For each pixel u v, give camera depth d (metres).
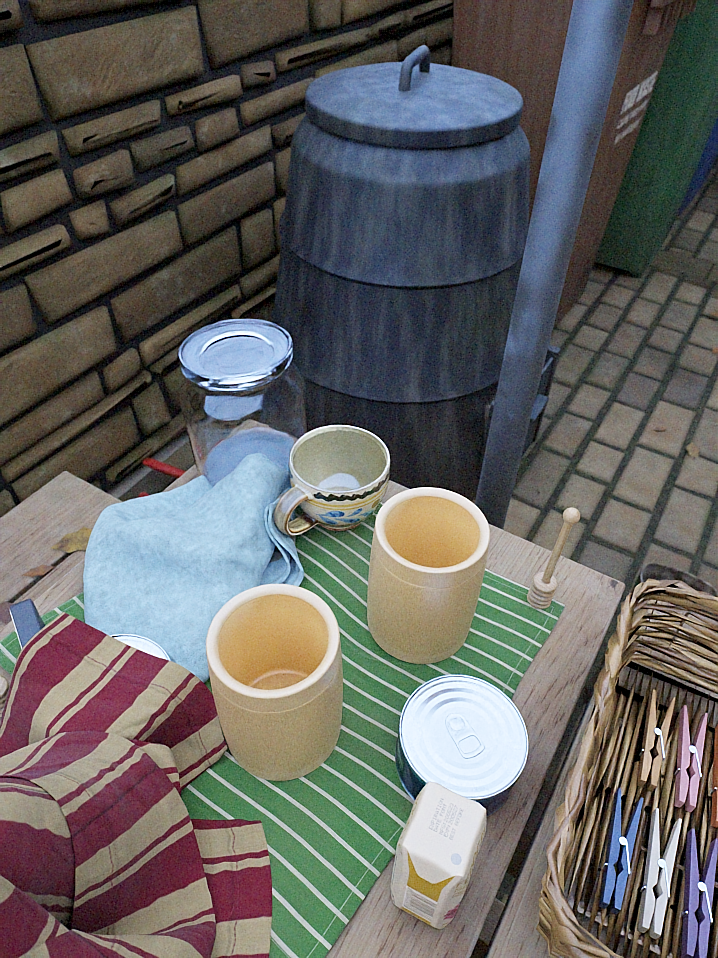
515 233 1.379
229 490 0.592
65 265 1.324
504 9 1.683
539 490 1.728
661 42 1.785
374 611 0.523
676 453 1.840
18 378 1.321
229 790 0.465
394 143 1.208
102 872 0.370
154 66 1.317
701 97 2.051
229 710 0.416
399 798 0.462
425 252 1.295
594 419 1.945
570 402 1.999
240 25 1.467
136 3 1.239
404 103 1.226
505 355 0.798
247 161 1.655
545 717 0.508
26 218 1.209
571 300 2.254
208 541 0.556
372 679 0.527
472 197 1.260
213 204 1.602
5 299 1.240
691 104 2.072
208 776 0.472
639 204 2.331
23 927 0.305
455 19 1.769
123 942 0.342
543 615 0.571
